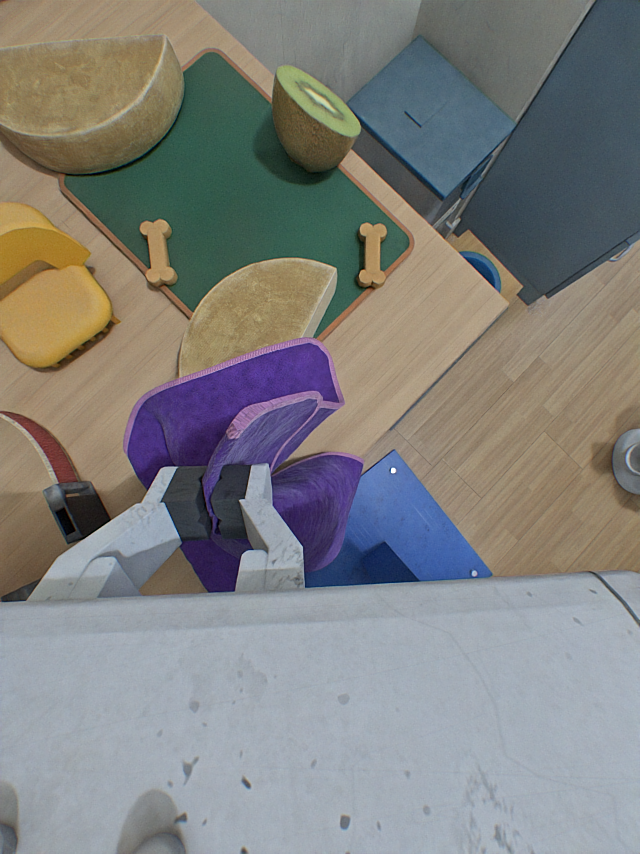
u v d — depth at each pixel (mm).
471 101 664
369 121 653
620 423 1038
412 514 986
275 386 179
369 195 221
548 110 647
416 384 220
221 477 90
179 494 84
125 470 210
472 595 52
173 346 215
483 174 821
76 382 212
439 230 972
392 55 694
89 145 193
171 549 88
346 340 220
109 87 187
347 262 218
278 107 180
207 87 220
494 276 860
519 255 933
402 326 222
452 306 224
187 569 209
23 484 207
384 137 652
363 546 975
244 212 217
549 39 550
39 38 222
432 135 657
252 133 220
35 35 222
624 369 1047
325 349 195
